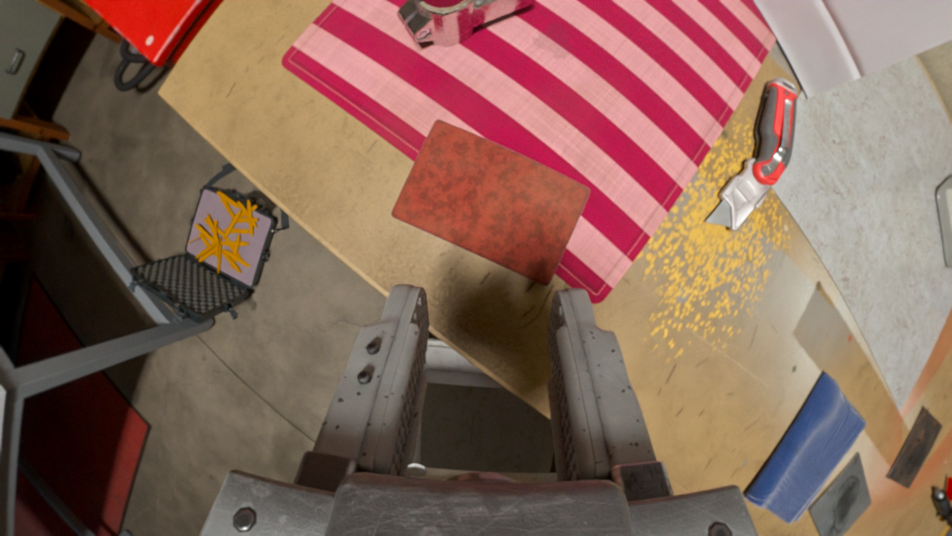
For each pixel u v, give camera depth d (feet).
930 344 0.869
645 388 0.833
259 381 3.827
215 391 3.831
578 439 0.240
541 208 0.725
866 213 0.796
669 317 0.815
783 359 0.842
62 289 3.600
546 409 0.831
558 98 0.739
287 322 3.758
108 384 3.773
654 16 0.716
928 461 0.961
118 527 4.100
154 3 0.748
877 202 0.793
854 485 0.913
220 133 0.736
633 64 0.731
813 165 0.775
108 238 2.934
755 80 0.752
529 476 1.361
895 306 0.838
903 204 0.796
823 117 0.759
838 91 0.749
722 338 0.826
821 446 0.871
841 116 0.759
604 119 0.746
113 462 3.929
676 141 0.754
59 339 3.669
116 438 3.878
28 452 3.905
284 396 3.852
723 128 0.752
